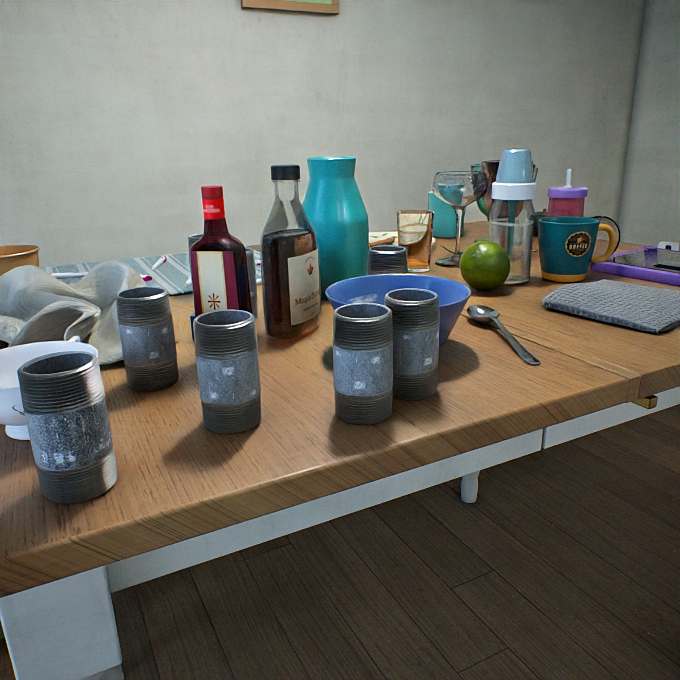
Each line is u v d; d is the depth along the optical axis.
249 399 0.467
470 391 0.537
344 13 1.696
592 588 1.352
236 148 1.662
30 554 0.343
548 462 1.868
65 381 0.361
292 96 1.694
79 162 1.494
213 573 1.429
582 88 2.172
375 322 0.453
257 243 1.768
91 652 0.456
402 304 0.495
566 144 2.211
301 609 1.313
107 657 0.463
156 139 1.561
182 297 0.881
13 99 1.395
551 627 1.249
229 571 1.434
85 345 0.513
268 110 1.674
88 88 1.459
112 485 0.402
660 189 2.270
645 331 0.683
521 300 0.820
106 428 0.391
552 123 2.153
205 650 1.215
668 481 1.752
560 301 0.754
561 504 1.657
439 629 1.251
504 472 1.820
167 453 0.444
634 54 2.241
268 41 1.622
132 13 1.457
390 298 0.505
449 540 1.523
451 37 1.872
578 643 1.208
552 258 0.900
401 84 1.838
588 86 2.182
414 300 0.536
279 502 0.412
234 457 0.436
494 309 0.782
